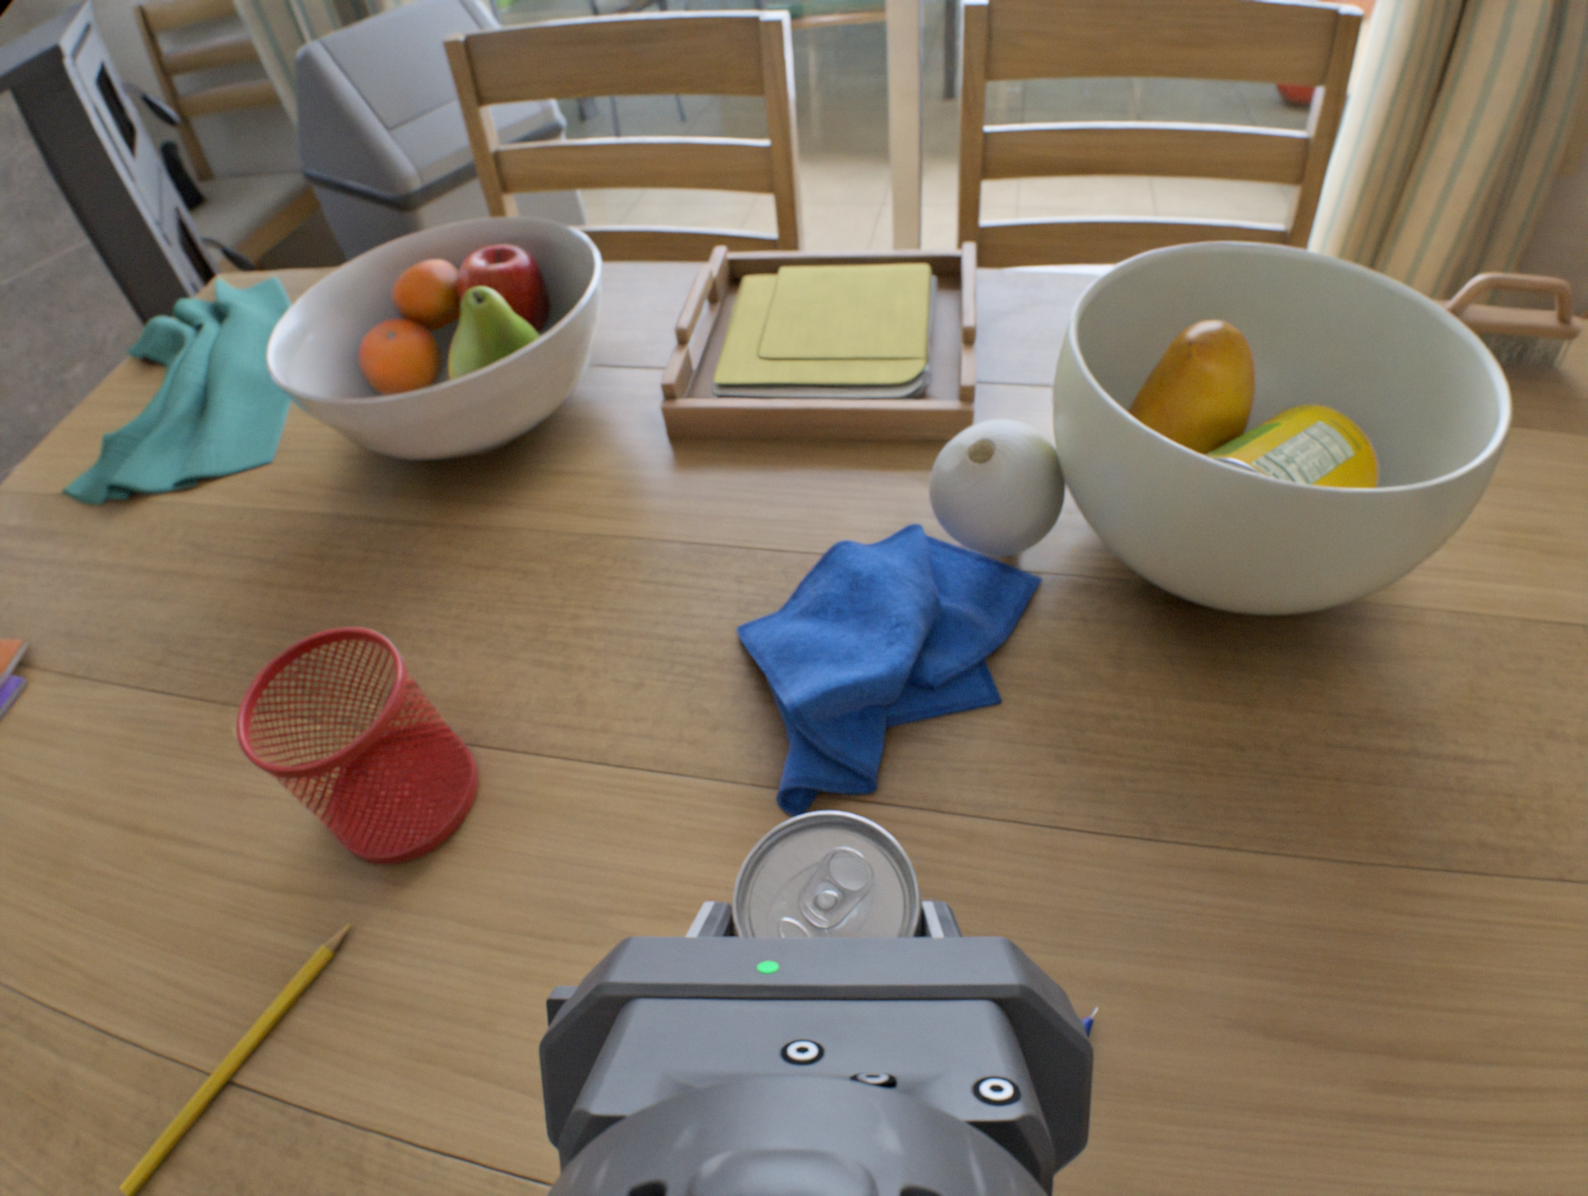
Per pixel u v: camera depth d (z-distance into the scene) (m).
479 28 1.380
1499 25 1.186
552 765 0.470
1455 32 1.287
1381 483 0.489
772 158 0.944
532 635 0.532
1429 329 0.446
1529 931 0.363
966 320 0.621
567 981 0.394
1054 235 1.009
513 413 0.582
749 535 0.572
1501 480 0.548
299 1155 0.349
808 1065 0.153
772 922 0.252
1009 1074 0.149
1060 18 0.842
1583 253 1.593
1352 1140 0.320
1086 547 0.539
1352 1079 0.335
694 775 0.459
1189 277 0.507
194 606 0.576
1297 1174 0.315
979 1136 0.118
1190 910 0.390
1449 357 0.439
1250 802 0.421
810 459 0.616
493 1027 0.382
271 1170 0.345
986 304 0.726
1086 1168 0.327
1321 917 0.381
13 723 0.522
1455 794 0.411
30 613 0.590
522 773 0.468
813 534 0.567
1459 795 0.410
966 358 0.611
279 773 0.366
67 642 0.566
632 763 0.467
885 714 0.463
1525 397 0.601
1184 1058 0.350
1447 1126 0.317
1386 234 1.582
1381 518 0.358
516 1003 0.389
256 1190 0.339
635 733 0.479
